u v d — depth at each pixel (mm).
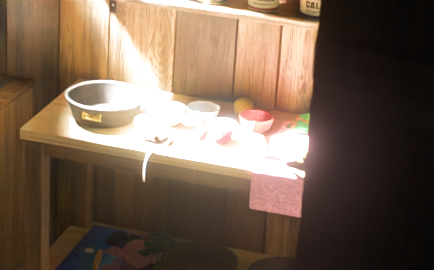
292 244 4916
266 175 4202
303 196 2258
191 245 4822
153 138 4408
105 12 4788
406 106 2077
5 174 4847
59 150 4448
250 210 4911
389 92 2085
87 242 4942
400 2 2047
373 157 2161
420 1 2028
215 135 4368
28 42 4923
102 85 4657
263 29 4629
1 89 4856
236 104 4642
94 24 4819
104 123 4447
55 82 4952
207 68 4751
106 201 5083
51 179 5117
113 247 4902
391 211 2176
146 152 4307
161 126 4369
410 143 2117
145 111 4635
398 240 2186
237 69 4715
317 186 2237
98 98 4656
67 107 4625
